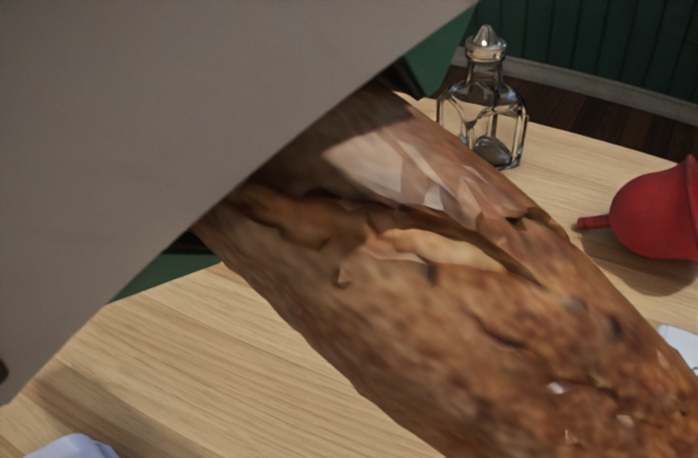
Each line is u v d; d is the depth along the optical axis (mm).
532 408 76
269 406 333
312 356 356
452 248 80
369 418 322
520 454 77
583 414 75
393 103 88
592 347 78
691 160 350
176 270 99
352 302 78
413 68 87
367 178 77
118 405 337
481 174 84
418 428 86
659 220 331
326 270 78
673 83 1625
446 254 79
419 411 82
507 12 1714
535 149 475
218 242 88
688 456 76
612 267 382
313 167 78
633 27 1519
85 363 361
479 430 78
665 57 1552
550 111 1808
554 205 428
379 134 81
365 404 329
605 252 392
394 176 78
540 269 80
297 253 79
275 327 373
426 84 97
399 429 315
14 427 324
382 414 324
